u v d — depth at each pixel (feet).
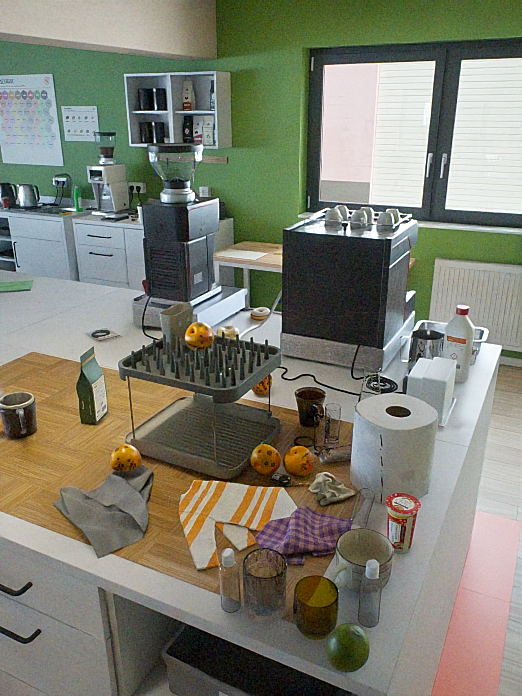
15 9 9.663
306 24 13.879
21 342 7.838
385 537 3.883
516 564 8.192
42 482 4.912
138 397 6.335
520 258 13.535
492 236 13.640
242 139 15.539
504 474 10.181
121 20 11.847
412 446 4.437
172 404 6.001
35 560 4.211
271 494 4.618
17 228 17.483
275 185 15.564
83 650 4.367
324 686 4.564
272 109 14.916
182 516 4.464
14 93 18.307
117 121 17.040
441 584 5.246
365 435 4.546
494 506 9.373
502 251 13.654
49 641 4.539
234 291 8.743
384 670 3.273
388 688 3.174
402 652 3.465
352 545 3.994
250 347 5.402
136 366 5.244
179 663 4.314
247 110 15.214
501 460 10.581
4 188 18.056
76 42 11.006
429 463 4.624
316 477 4.879
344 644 3.167
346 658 3.147
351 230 6.788
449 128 13.654
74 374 6.886
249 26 14.477
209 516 4.446
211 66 15.244
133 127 16.212
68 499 4.491
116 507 4.478
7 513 4.541
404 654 3.599
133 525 4.342
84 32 11.041
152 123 16.063
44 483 4.899
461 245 14.007
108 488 4.784
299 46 14.115
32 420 5.600
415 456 4.487
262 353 5.487
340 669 3.185
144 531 4.341
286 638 3.471
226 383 4.922
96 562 4.055
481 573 8.037
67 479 4.950
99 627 4.173
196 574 3.941
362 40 13.463
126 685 4.433
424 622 4.408
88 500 4.607
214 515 4.459
